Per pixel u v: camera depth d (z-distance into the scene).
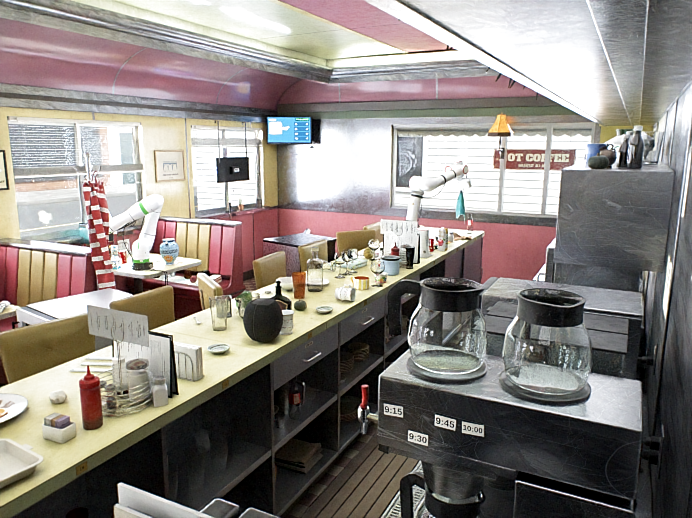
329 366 3.109
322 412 3.184
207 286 3.488
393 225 4.173
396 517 1.492
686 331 1.150
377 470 3.223
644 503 1.505
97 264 4.044
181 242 5.911
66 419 1.726
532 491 1.000
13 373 2.562
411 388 1.074
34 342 2.622
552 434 0.966
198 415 2.697
